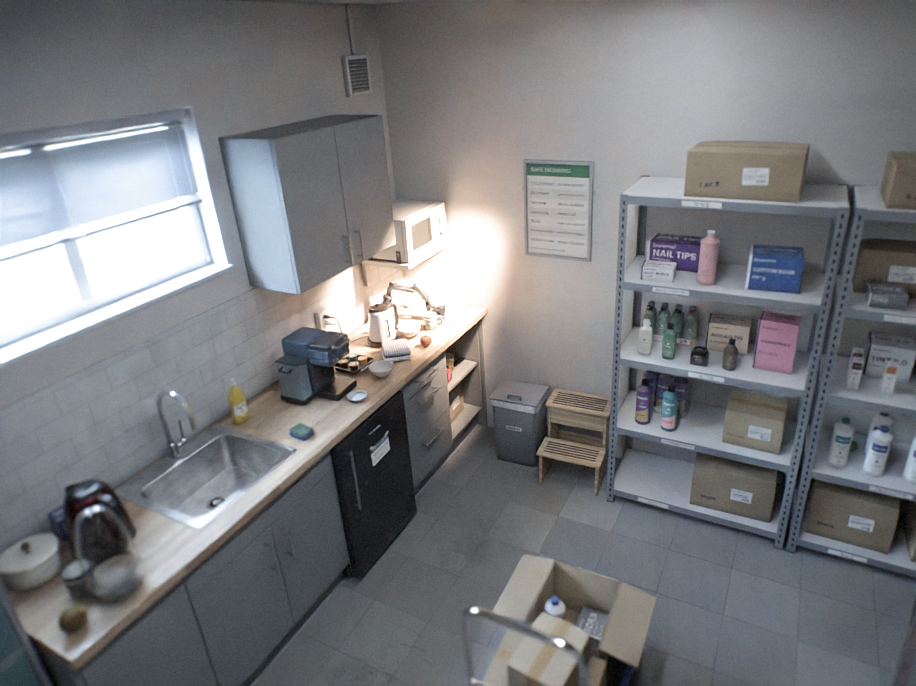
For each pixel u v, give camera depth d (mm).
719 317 3232
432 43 3489
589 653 2248
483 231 3810
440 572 3217
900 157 2493
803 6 2650
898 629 2775
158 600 2114
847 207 2486
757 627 2823
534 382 4077
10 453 2170
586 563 3217
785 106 2822
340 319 3684
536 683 2076
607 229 3439
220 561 2340
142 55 2388
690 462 3769
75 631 1917
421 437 3579
